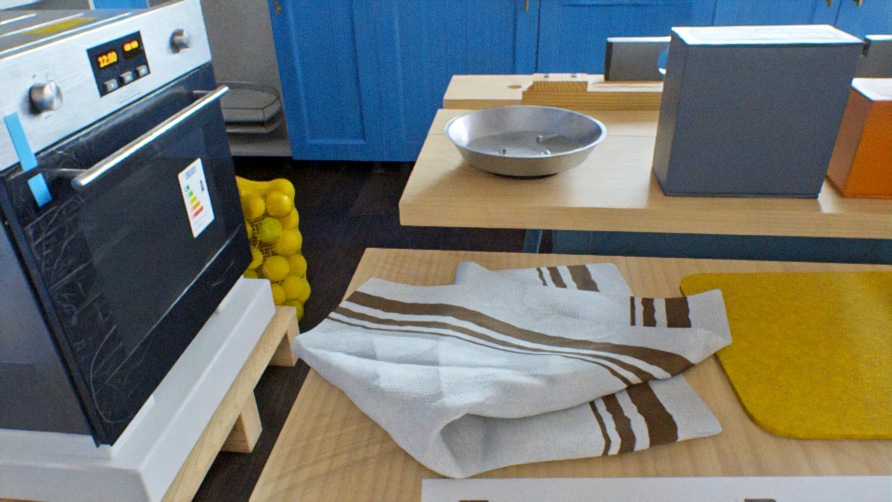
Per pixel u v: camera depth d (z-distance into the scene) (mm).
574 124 632
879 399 344
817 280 447
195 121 1227
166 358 1154
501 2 2268
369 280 472
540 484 306
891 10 2129
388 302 443
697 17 2205
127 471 1034
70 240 898
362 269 489
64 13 1204
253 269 1675
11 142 788
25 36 1001
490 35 2329
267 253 1646
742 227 517
